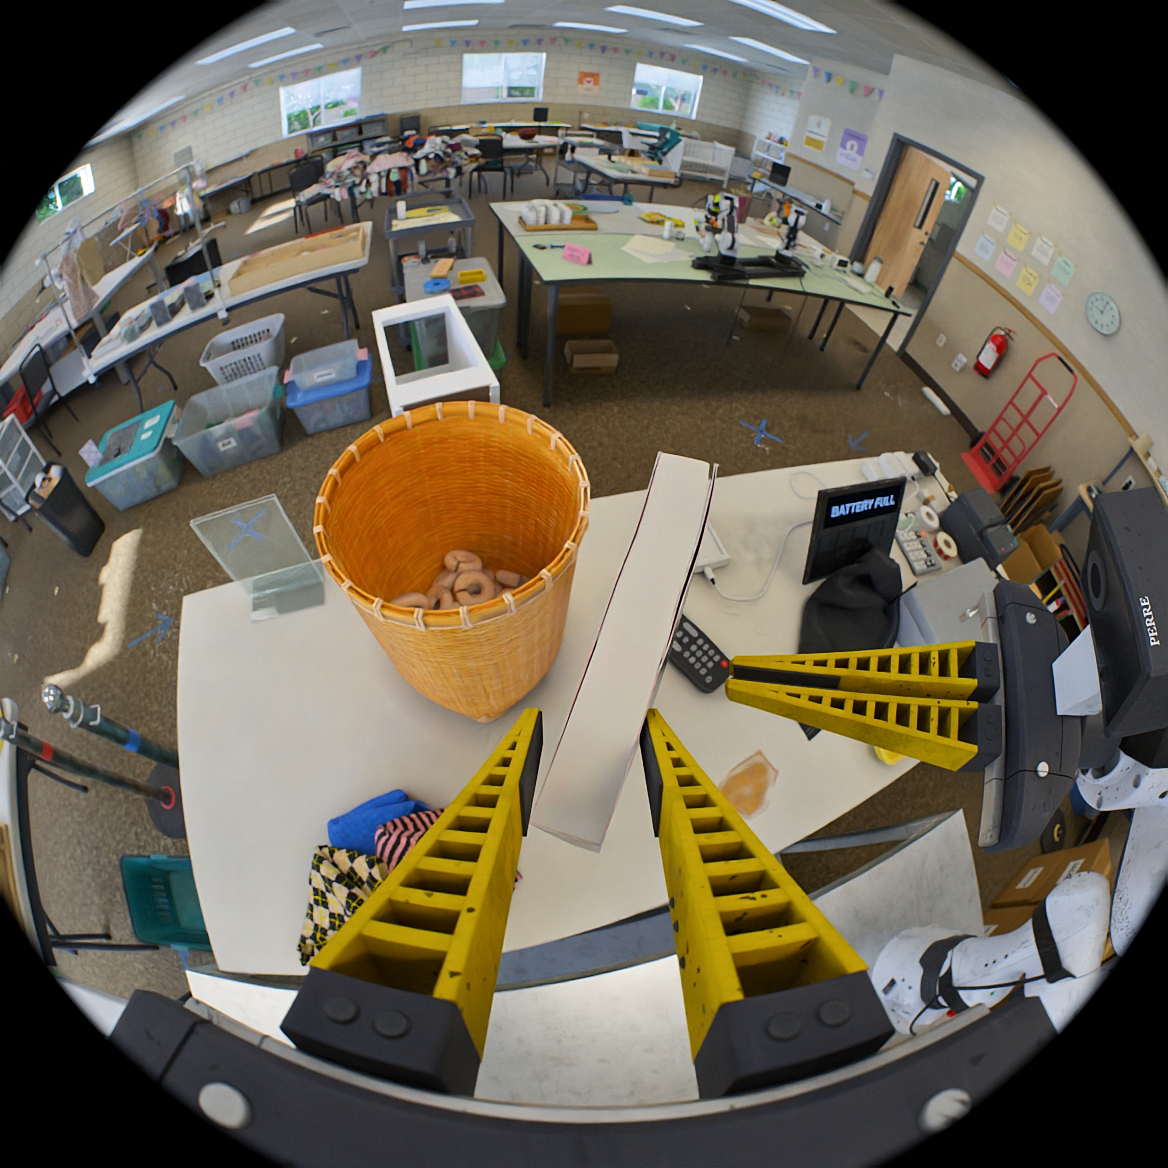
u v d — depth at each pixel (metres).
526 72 5.080
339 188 2.712
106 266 3.318
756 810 0.602
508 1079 0.364
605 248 1.924
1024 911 0.921
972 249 2.122
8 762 0.490
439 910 0.059
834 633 0.757
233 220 4.854
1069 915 0.196
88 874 0.870
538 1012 0.430
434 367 1.845
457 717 0.638
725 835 0.078
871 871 0.545
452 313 1.517
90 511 1.556
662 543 0.163
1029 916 0.863
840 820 1.421
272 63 2.825
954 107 1.361
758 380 2.696
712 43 3.690
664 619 0.147
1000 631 0.151
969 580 0.744
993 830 0.108
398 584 0.659
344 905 0.420
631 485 2.109
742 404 2.533
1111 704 0.073
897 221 2.925
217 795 0.518
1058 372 1.866
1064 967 0.156
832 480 0.964
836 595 0.759
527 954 0.961
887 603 0.776
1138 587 0.062
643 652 0.142
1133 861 0.074
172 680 1.412
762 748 0.652
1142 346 1.042
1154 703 0.054
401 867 0.067
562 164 4.118
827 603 0.767
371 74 4.161
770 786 0.622
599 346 2.517
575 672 0.690
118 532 1.713
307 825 0.528
